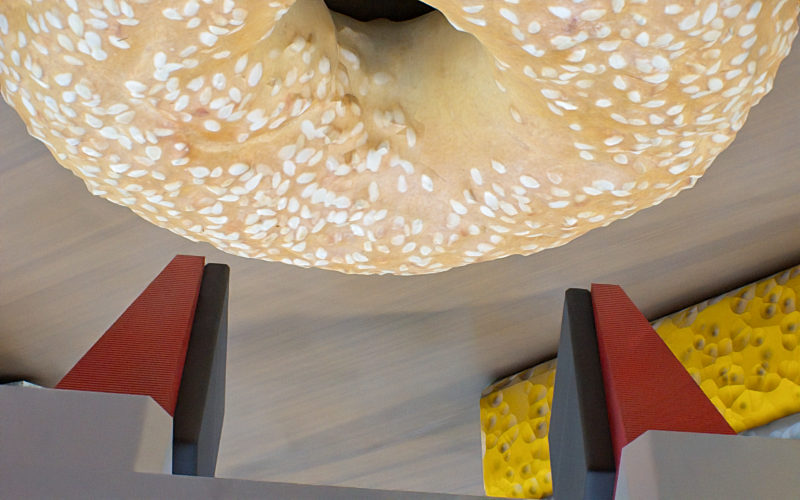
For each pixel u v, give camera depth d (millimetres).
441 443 384
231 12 211
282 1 212
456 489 406
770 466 130
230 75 223
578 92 219
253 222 242
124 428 129
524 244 251
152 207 241
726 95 221
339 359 348
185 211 240
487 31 213
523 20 207
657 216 305
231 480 115
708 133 230
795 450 132
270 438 379
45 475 114
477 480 402
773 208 303
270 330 336
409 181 243
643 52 210
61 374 350
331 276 319
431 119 240
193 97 223
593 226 252
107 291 321
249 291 323
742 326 320
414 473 398
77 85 219
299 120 235
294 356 346
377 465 393
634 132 226
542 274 321
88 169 233
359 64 239
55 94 222
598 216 245
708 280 325
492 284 324
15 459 125
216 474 395
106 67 218
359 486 403
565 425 159
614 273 321
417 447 385
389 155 241
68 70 218
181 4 210
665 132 226
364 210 244
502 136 236
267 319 332
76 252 309
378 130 240
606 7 204
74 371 143
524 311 333
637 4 205
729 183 296
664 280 324
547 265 318
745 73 219
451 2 208
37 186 290
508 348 346
